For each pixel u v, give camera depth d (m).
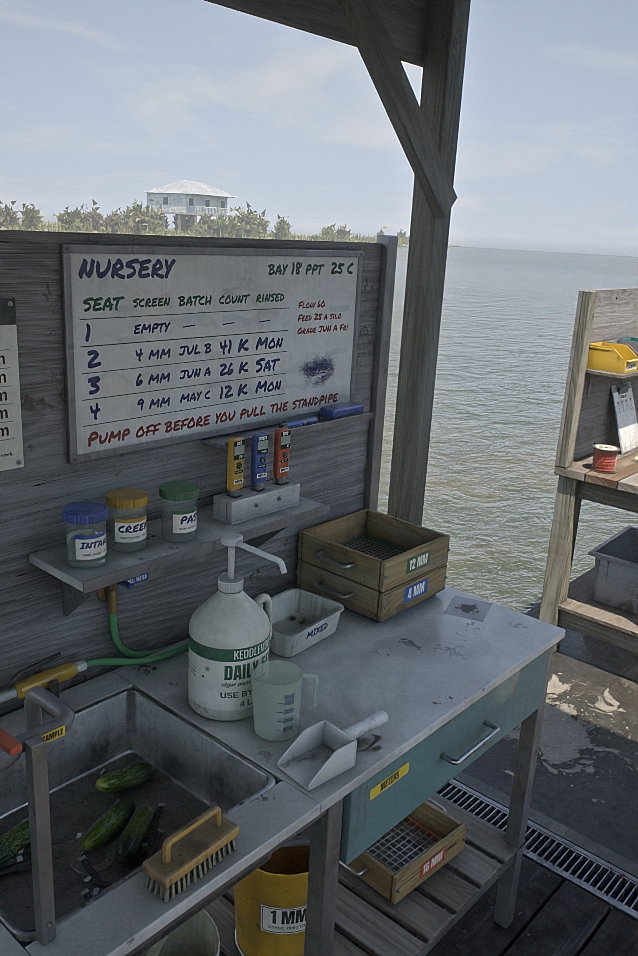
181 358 1.701
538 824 2.680
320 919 1.502
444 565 2.152
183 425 1.747
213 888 1.202
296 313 1.926
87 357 1.534
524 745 2.111
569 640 3.916
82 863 1.402
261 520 1.784
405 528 2.216
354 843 1.500
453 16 2.234
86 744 1.616
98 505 1.505
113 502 1.542
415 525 2.195
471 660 1.855
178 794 1.590
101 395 1.577
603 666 3.693
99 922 1.116
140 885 1.181
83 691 1.653
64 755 1.581
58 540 1.589
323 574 2.078
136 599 1.772
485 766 2.954
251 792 1.470
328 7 2.008
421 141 2.192
